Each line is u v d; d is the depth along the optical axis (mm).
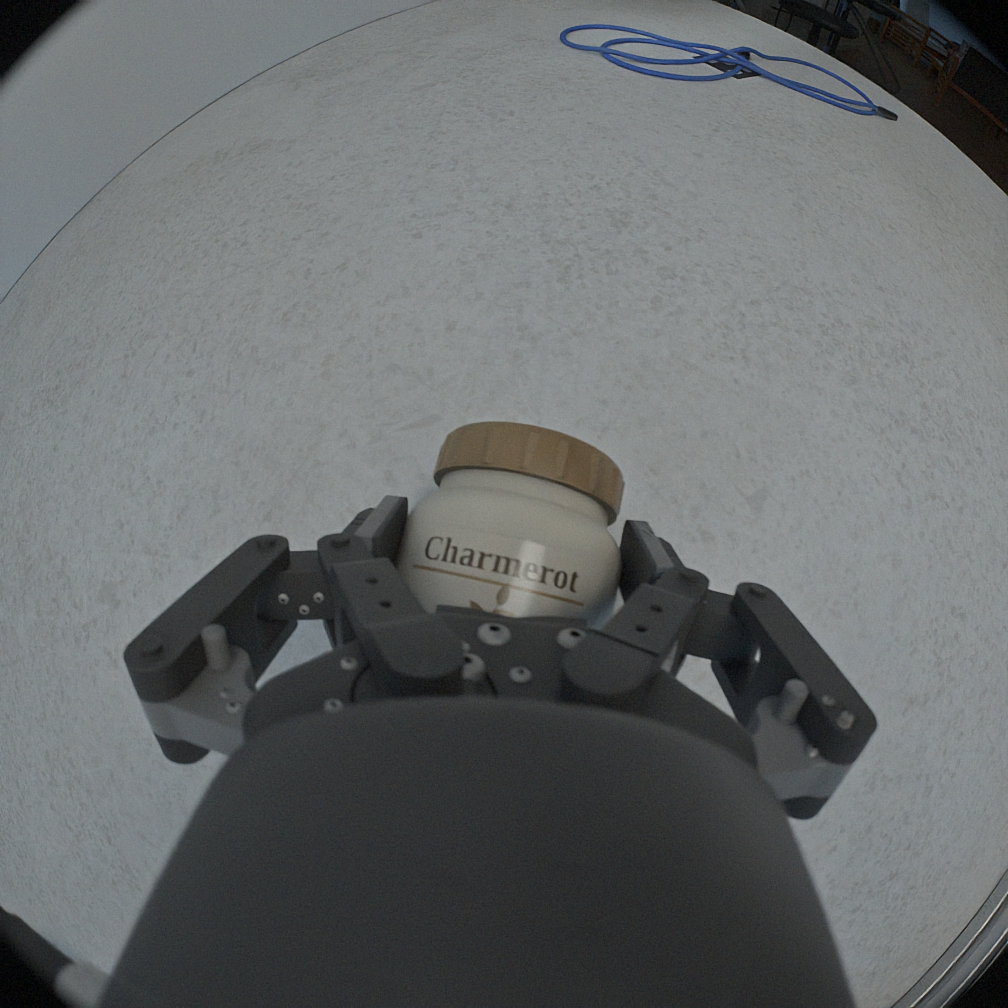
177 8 202
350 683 72
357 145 281
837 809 159
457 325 229
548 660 84
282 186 274
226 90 348
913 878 138
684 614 90
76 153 262
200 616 79
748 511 198
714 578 192
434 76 309
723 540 196
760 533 195
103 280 272
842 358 216
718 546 195
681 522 199
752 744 66
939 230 248
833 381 213
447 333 228
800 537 194
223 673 76
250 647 94
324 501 209
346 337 231
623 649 74
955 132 1496
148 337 246
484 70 307
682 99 286
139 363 241
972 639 172
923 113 1518
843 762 64
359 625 79
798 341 219
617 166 259
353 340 231
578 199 250
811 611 185
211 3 225
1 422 248
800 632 94
